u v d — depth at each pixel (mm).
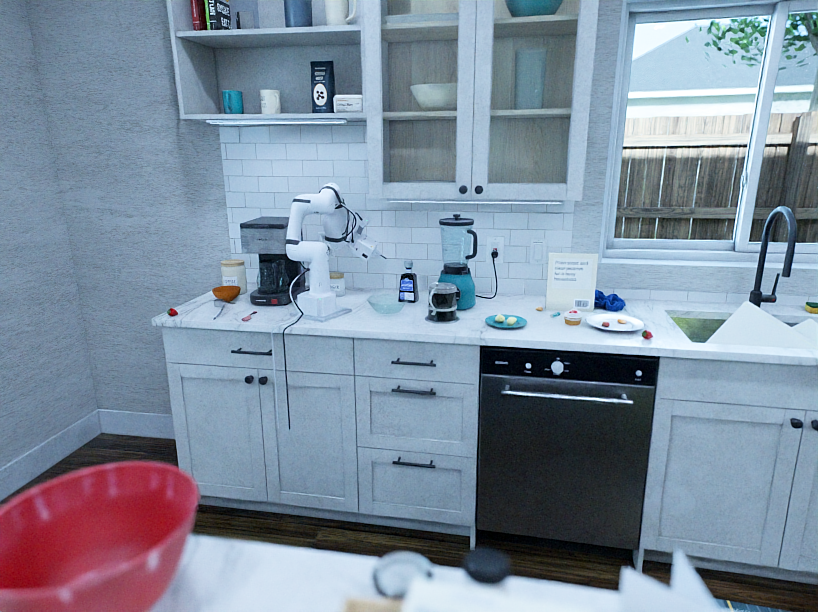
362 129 2531
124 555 940
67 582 892
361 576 907
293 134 2597
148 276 2947
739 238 2471
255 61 2538
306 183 2646
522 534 2212
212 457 2424
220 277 2870
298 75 2518
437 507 2276
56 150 2857
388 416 2212
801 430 1917
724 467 2008
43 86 2780
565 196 2131
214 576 912
